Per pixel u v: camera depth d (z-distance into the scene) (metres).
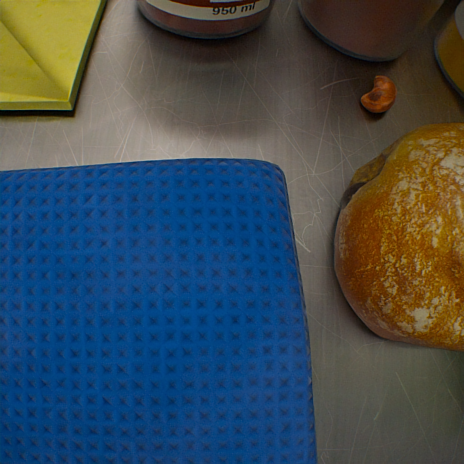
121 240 0.137
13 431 0.114
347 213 0.140
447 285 0.110
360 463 0.139
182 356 0.130
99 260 0.134
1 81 0.148
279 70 0.178
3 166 0.149
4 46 0.152
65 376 0.123
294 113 0.173
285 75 0.178
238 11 0.158
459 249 0.106
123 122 0.161
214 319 0.135
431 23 0.208
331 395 0.145
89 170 0.141
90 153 0.155
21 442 0.114
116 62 0.168
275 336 0.135
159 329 0.131
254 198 0.146
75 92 0.156
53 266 0.131
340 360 0.149
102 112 0.161
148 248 0.138
